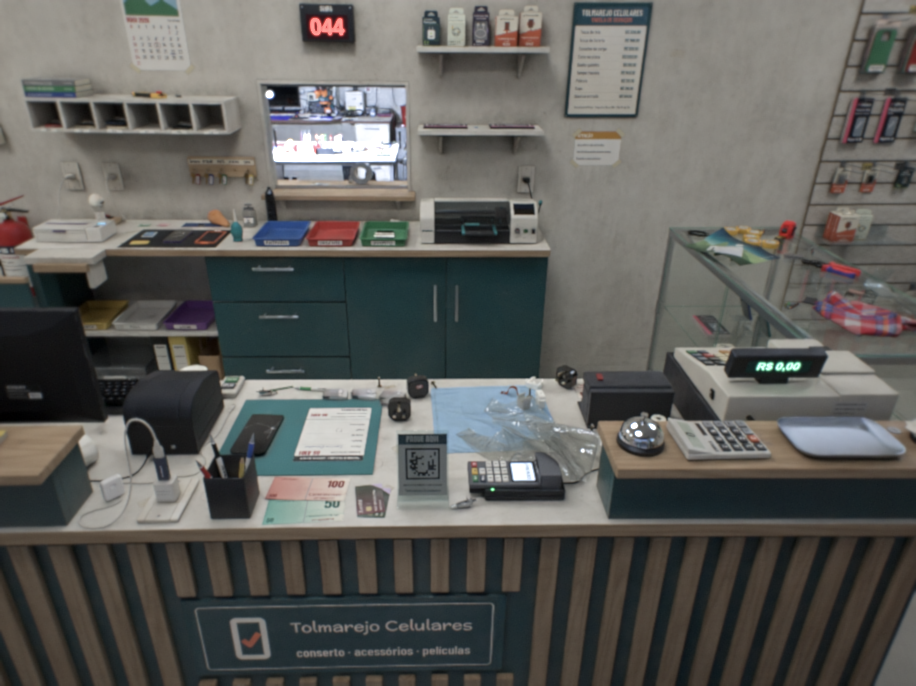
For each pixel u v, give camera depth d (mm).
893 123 2899
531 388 1638
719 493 1185
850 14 2729
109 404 1520
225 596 1298
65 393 1344
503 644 1369
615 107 2856
